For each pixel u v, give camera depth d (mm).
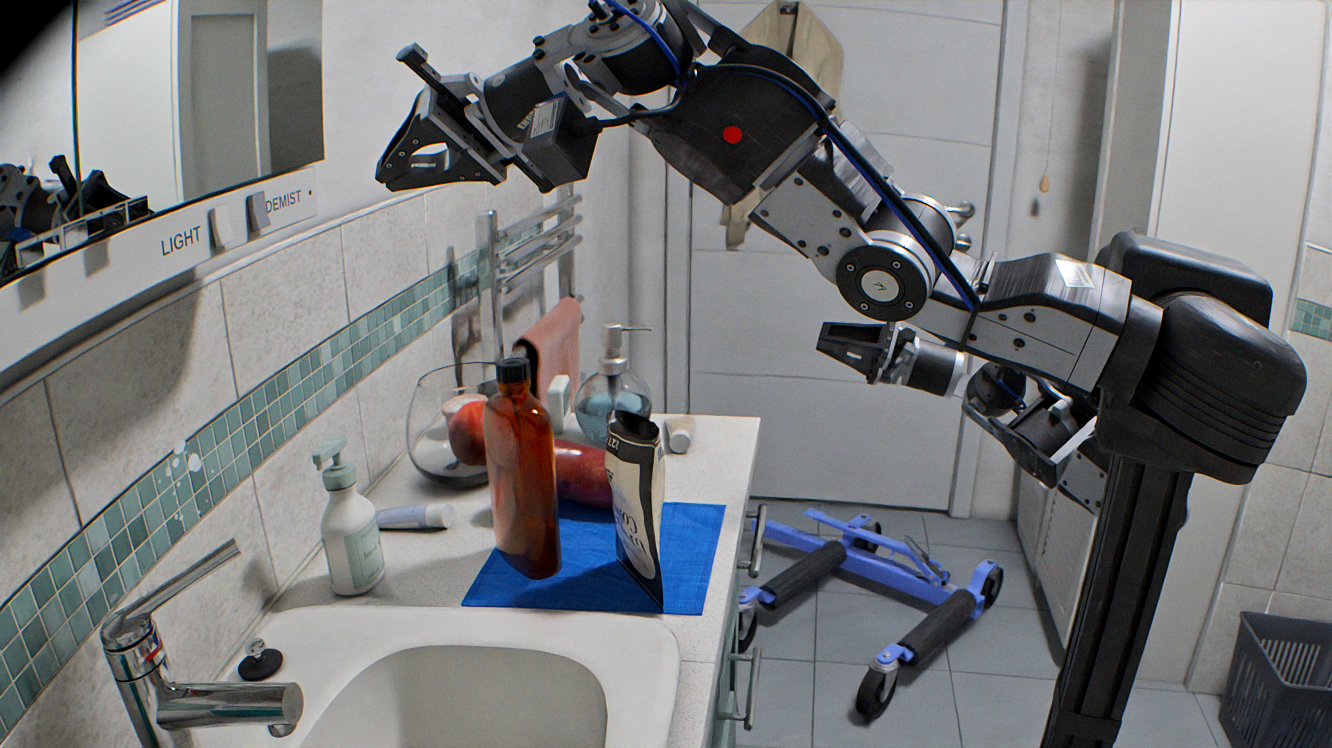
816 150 453
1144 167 1546
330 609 798
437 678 780
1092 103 2015
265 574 835
